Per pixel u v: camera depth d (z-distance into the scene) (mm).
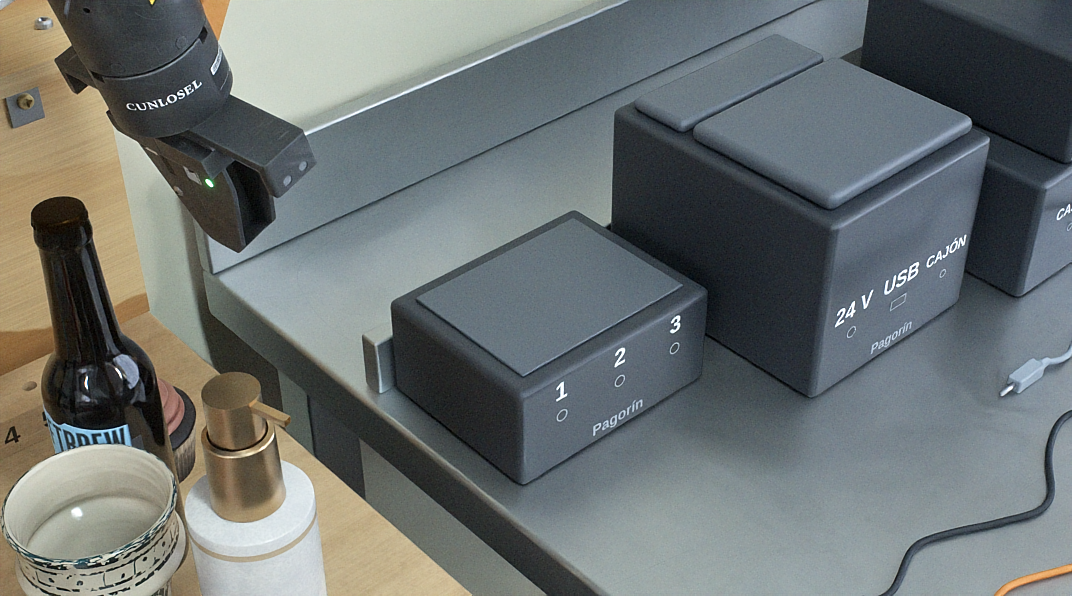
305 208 1063
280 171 665
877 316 933
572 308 886
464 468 883
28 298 935
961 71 1003
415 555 828
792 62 984
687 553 829
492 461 881
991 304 1006
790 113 926
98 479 741
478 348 860
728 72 974
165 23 642
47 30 793
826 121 919
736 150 897
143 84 657
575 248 935
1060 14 980
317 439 1099
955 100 1017
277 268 1042
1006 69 976
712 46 1292
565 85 1188
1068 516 850
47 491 728
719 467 883
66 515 746
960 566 820
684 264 965
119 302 984
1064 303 1007
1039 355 963
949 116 923
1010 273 1003
